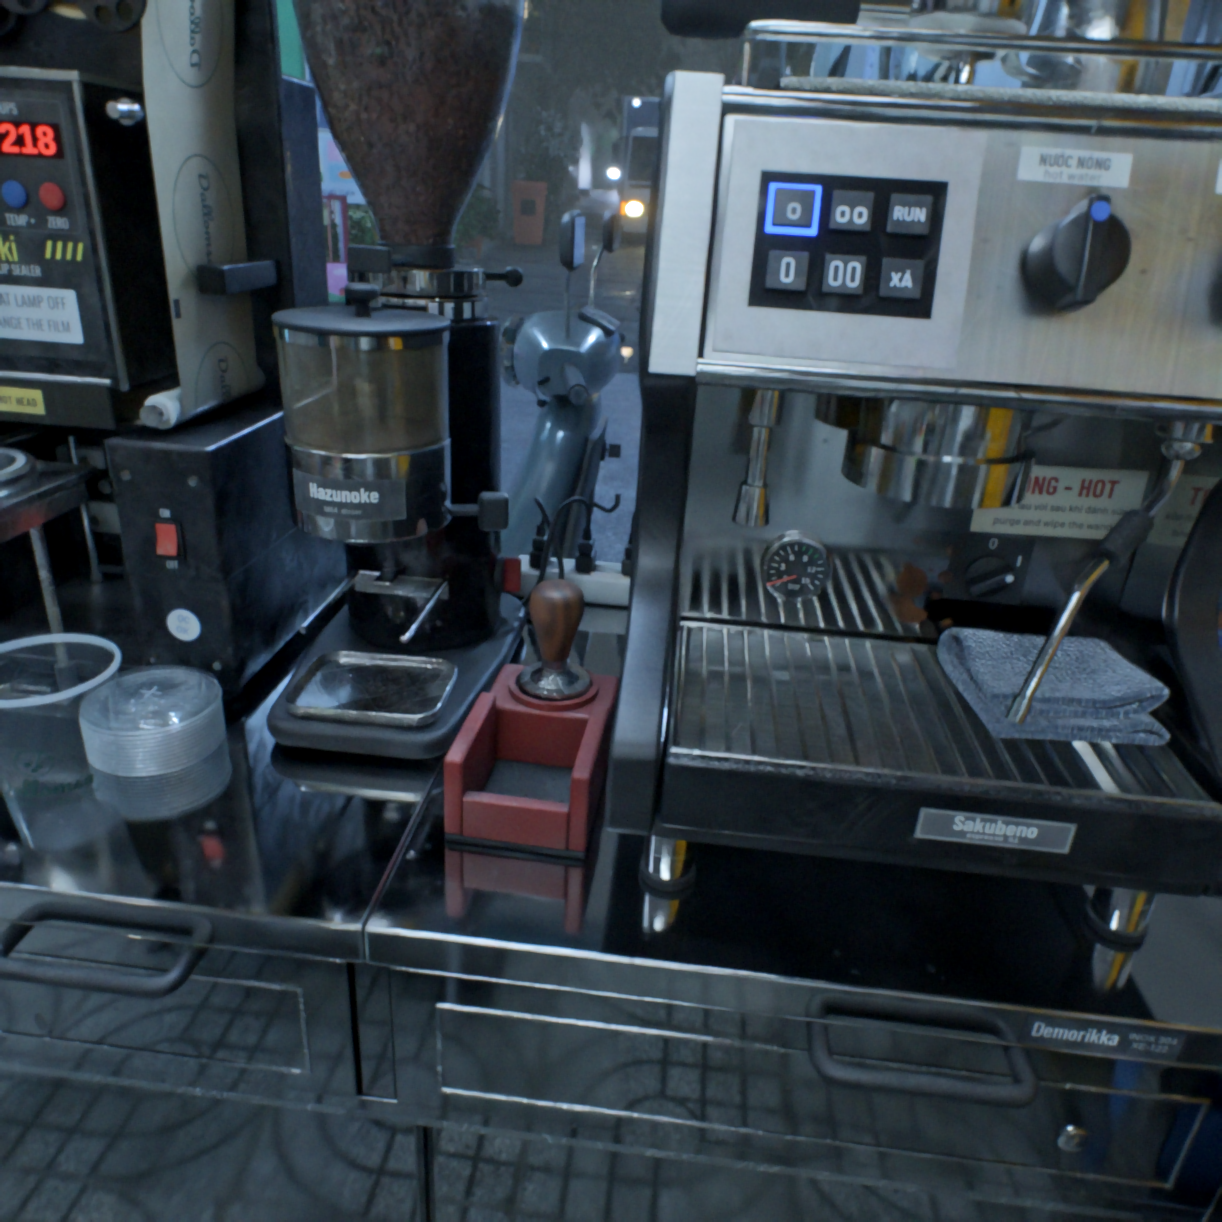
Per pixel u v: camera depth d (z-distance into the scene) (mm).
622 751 535
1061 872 539
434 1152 693
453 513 730
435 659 810
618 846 653
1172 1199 596
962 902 620
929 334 461
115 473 715
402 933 566
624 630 980
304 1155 679
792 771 518
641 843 657
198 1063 637
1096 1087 564
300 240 857
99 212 653
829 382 468
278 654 885
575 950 561
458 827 640
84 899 580
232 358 791
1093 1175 594
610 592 1027
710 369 471
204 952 594
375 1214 698
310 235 877
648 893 610
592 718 679
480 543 832
